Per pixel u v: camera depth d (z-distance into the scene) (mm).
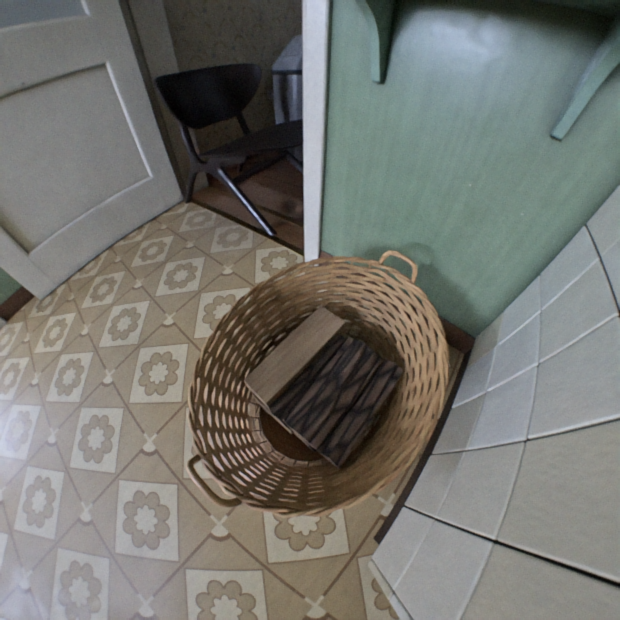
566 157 232
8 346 667
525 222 348
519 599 94
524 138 260
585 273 231
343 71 358
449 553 195
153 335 725
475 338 624
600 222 224
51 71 416
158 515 430
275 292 523
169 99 691
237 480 313
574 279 255
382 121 399
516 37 172
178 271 896
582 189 241
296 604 337
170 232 1058
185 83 764
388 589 228
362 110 404
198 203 1208
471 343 640
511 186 326
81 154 675
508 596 102
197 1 646
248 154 760
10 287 714
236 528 433
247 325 504
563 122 194
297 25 1086
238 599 337
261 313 524
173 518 431
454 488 285
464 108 290
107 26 444
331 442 436
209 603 325
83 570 317
